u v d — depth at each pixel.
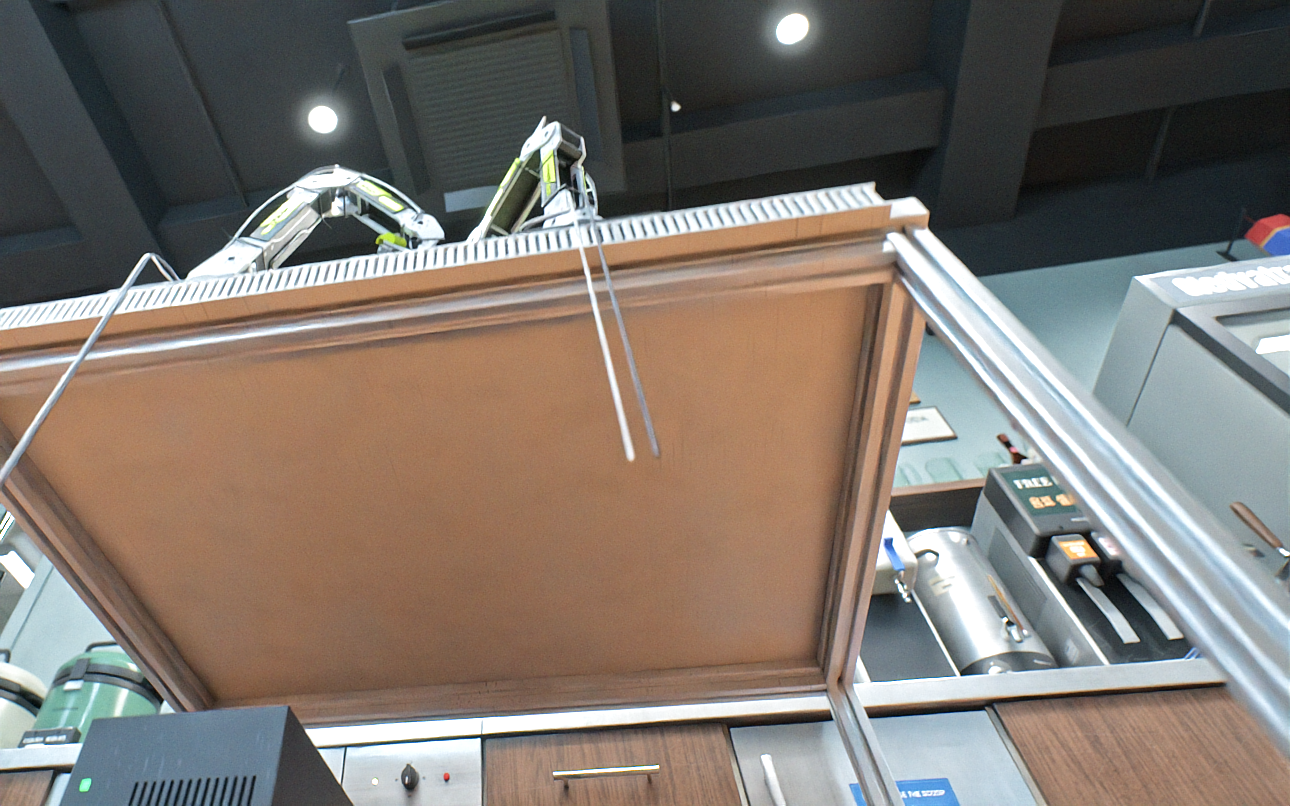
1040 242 3.202
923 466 2.441
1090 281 2.957
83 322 0.903
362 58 2.676
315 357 0.944
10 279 3.764
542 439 1.018
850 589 1.118
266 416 1.006
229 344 0.874
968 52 2.935
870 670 1.709
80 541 1.146
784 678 1.296
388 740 1.506
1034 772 1.256
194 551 1.183
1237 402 1.890
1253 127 3.349
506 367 0.946
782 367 0.934
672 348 0.921
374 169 3.579
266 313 0.901
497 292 0.857
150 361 0.906
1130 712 1.296
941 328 0.715
